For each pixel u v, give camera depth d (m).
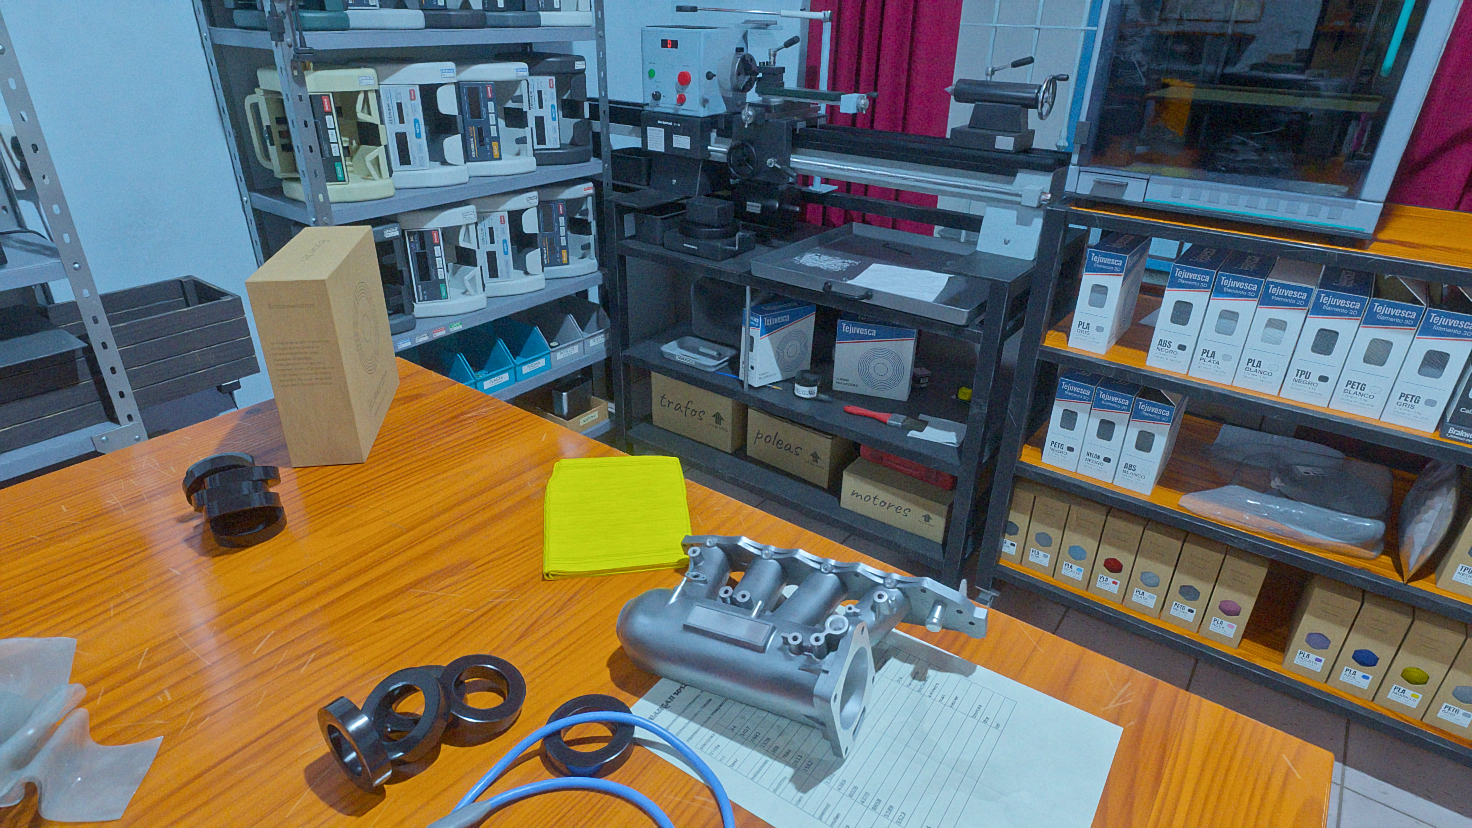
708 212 2.227
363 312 0.922
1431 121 1.764
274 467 0.776
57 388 1.515
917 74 2.320
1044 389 2.304
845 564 0.649
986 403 1.843
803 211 2.717
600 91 2.284
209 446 0.920
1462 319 1.319
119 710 0.583
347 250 0.884
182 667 0.621
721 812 0.520
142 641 0.645
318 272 0.814
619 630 0.615
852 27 2.406
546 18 2.144
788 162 2.123
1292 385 1.495
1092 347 1.688
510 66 2.050
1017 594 2.147
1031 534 1.927
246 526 0.785
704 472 2.494
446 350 2.264
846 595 0.662
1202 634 1.763
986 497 2.342
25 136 1.344
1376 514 1.565
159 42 1.728
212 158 1.870
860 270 2.151
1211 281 1.515
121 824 0.504
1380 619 1.544
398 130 1.922
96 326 1.498
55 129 1.633
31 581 0.707
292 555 0.746
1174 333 1.584
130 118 1.726
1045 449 1.830
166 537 0.767
